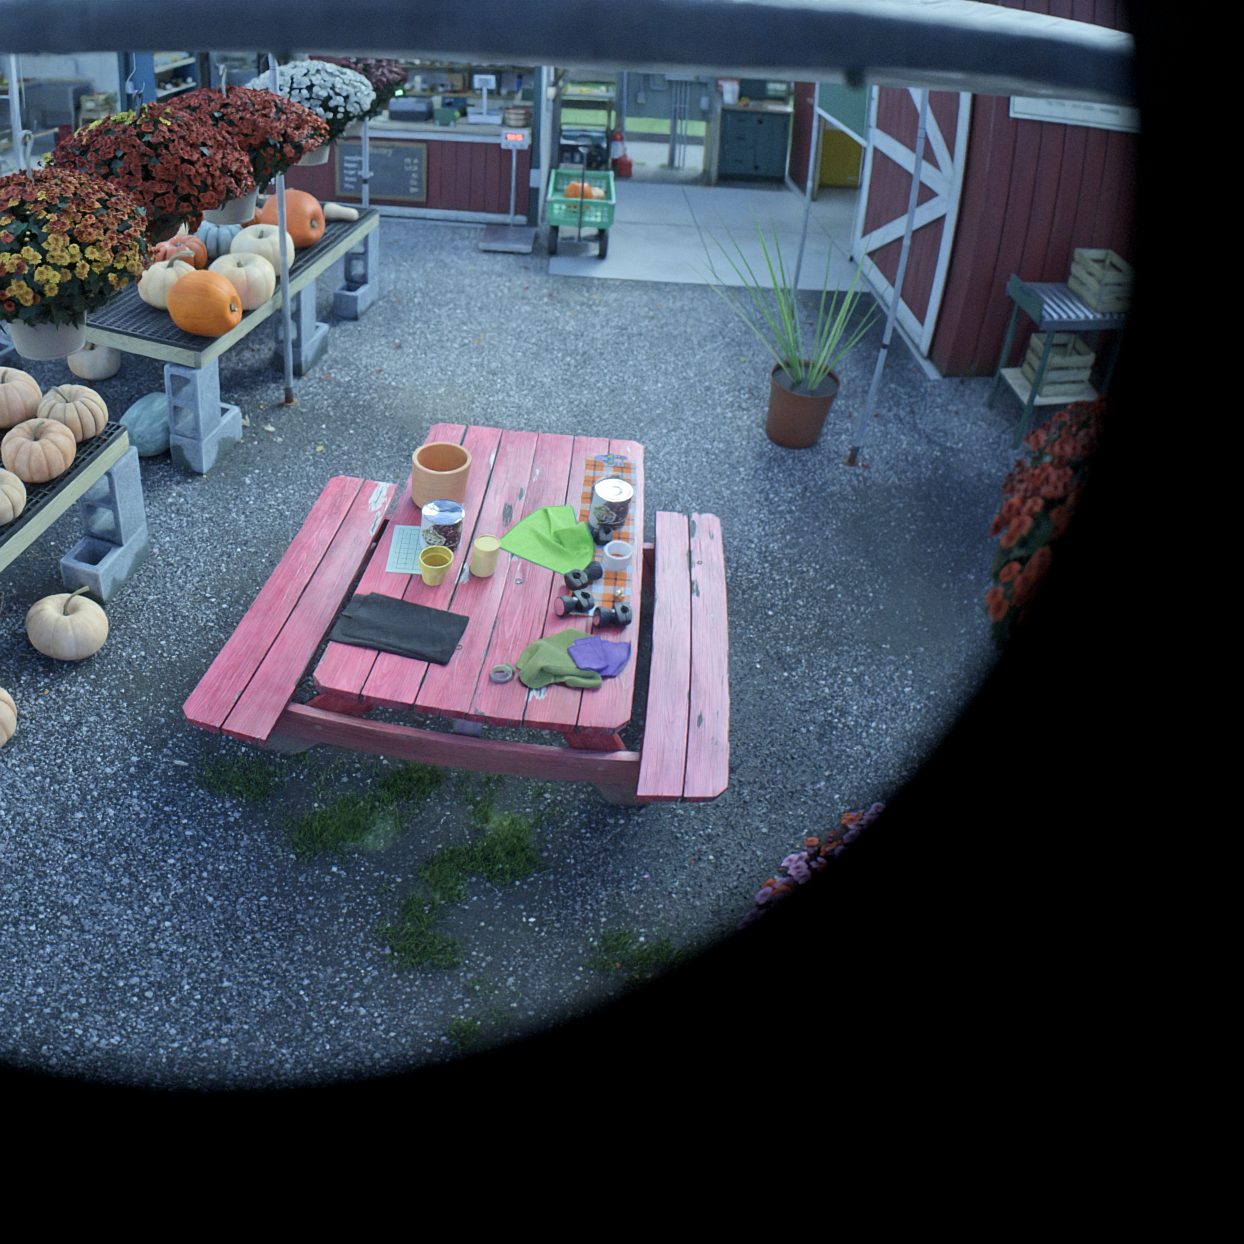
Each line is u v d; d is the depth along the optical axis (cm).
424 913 154.0
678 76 875.1
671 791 151.0
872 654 200.1
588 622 192.9
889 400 368.9
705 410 408.8
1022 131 318.2
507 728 226.4
